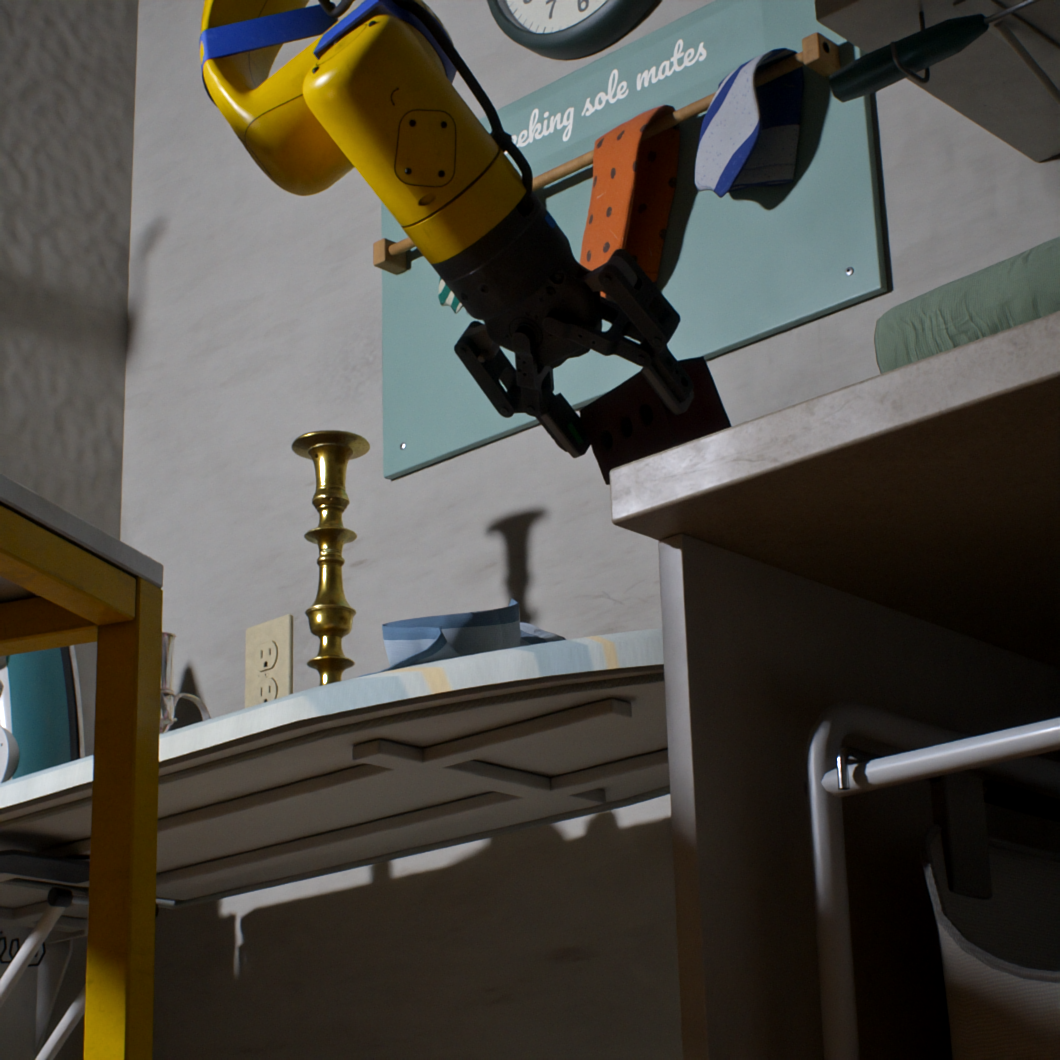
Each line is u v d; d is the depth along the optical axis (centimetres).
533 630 176.6
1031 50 167.4
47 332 259.5
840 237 195.5
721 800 129.8
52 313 260.7
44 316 259.8
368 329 237.9
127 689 140.1
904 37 165.9
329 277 244.3
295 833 196.9
